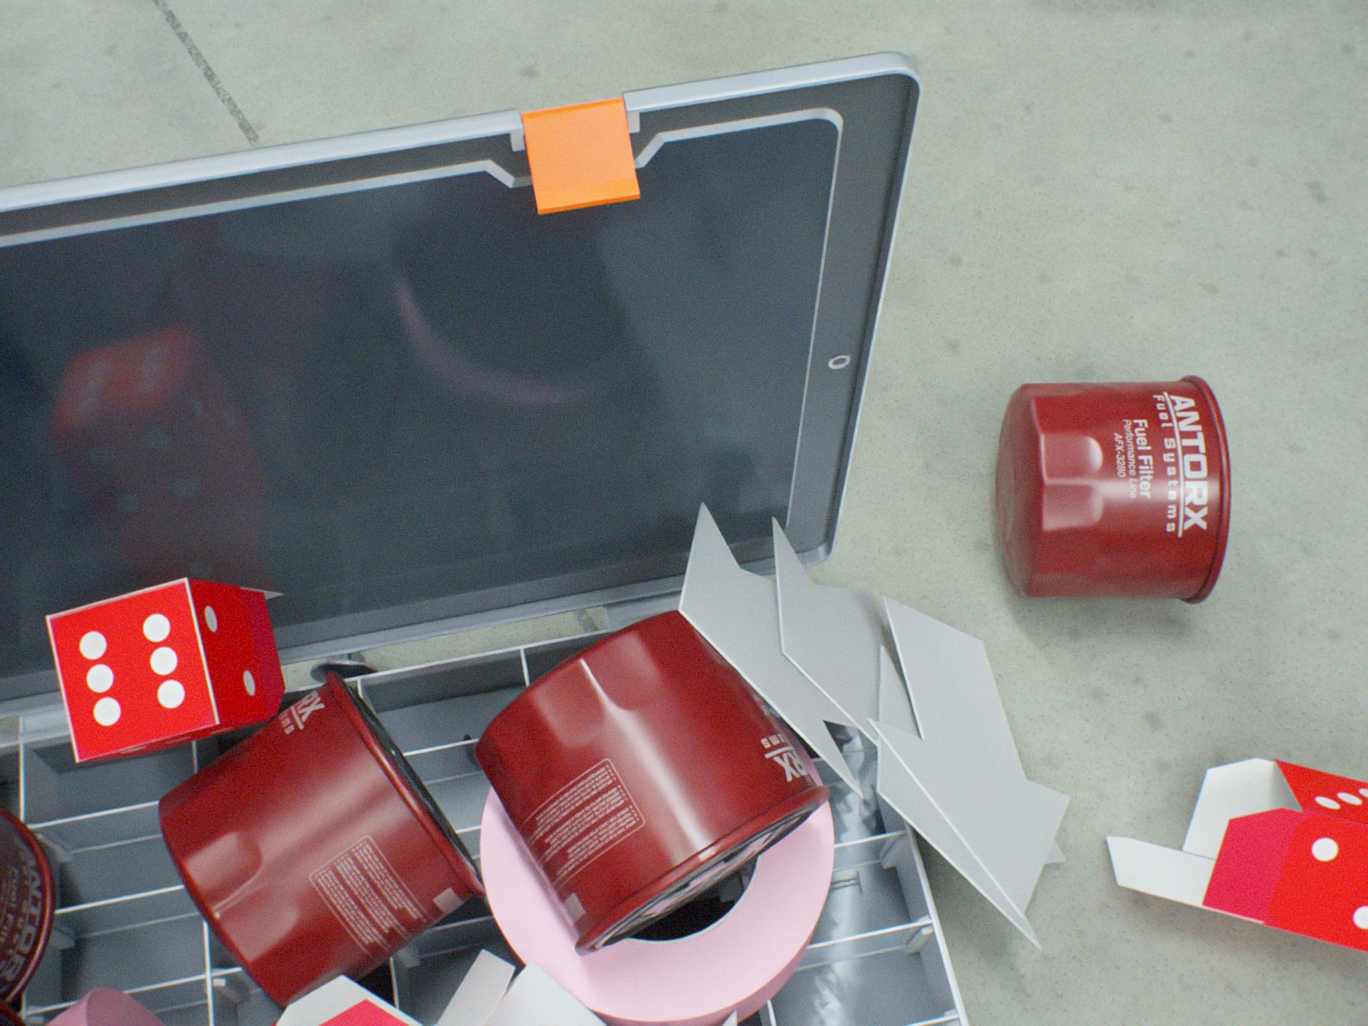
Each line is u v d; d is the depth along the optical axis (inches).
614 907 18.99
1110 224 32.02
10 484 20.25
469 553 24.40
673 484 23.85
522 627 27.68
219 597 21.46
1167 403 25.55
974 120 33.34
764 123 17.32
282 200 16.78
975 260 31.57
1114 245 31.76
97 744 20.32
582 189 16.43
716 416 22.40
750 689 20.51
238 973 24.75
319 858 20.39
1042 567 25.50
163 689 20.31
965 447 29.48
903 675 25.81
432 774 26.32
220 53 34.17
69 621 20.53
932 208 32.20
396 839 20.63
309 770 20.76
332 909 20.47
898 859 25.26
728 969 21.40
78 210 16.37
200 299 17.88
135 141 32.97
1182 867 25.16
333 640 26.18
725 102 16.98
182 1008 24.49
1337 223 32.06
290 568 23.64
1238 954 25.01
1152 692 27.14
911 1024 22.88
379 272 18.12
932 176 32.60
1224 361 30.43
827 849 22.20
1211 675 27.29
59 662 20.48
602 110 16.37
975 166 32.74
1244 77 33.96
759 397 22.20
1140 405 25.54
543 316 19.50
